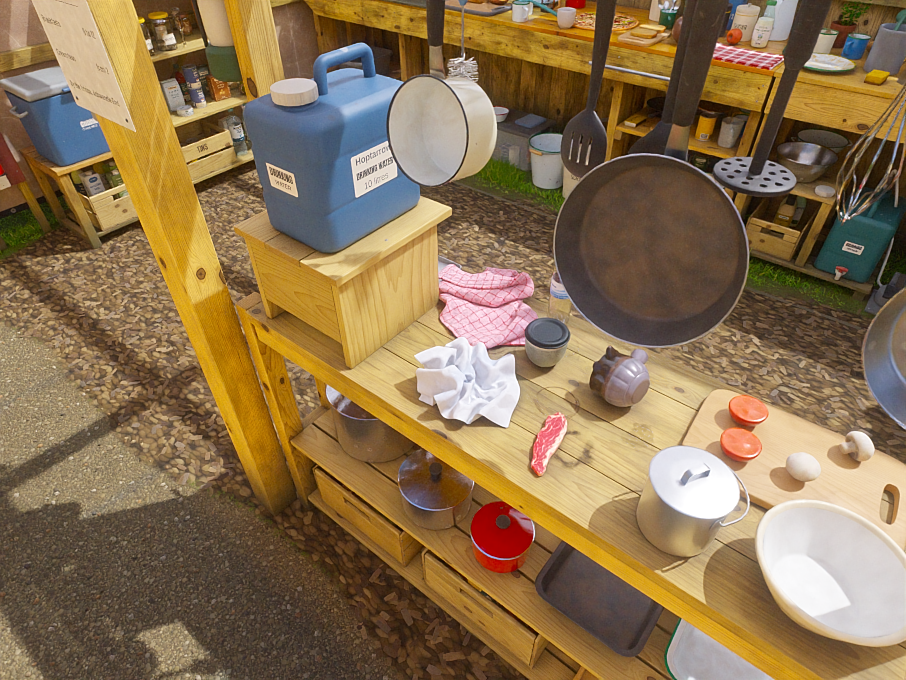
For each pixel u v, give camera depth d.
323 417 1.714
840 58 2.419
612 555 0.904
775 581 0.758
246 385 1.523
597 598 1.306
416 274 1.219
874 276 2.706
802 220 3.027
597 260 0.784
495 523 1.347
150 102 1.041
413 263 1.194
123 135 1.033
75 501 1.923
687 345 2.466
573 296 0.787
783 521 0.850
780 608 0.816
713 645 1.230
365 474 1.563
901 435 2.094
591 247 0.782
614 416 1.081
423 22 3.302
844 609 0.808
